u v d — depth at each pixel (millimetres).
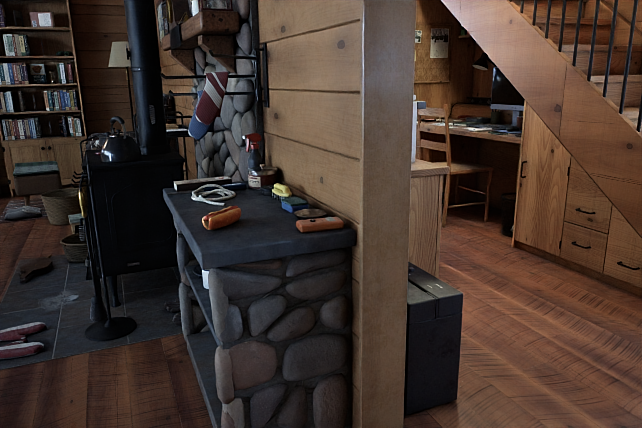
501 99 4108
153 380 2014
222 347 1449
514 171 4261
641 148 2558
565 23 3376
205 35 2257
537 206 3233
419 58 4658
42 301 2749
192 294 2198
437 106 4870
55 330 2424
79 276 3093
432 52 4695
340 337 1583
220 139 2844
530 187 3269
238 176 2578
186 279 2174
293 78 1829
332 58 1506
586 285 2839
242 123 2329
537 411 1787
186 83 4114
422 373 1742
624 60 3352
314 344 1544
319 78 1613
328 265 1497
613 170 2715
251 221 1601
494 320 2454
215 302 1398
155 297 2773
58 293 2849
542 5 3600
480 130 3751
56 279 3053
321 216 1586
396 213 1466
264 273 1441
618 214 2718
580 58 3199
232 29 2158
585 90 2815
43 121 5479
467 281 2924
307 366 1551
